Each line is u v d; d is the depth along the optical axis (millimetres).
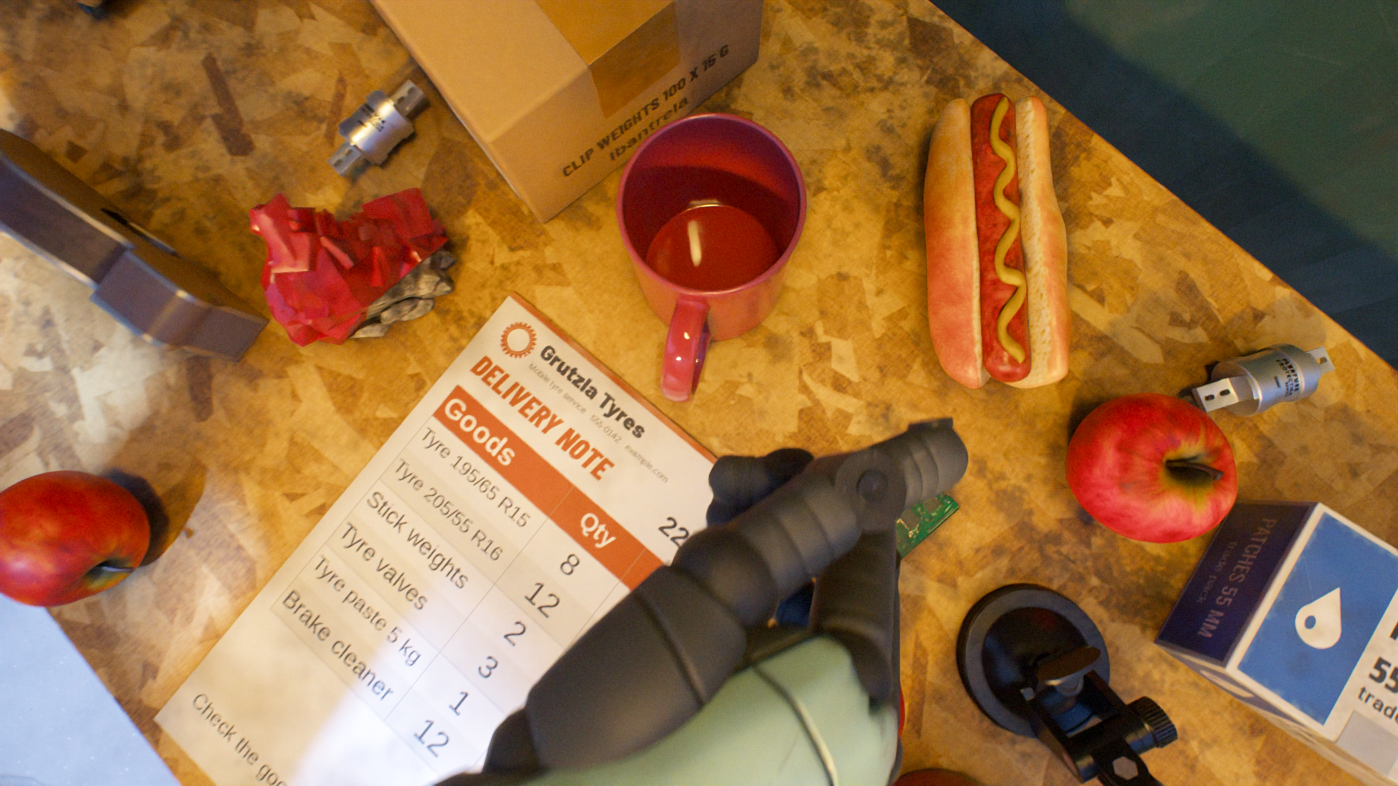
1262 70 427
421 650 363
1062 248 333
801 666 121
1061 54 513
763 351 377
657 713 112
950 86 392
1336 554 296
